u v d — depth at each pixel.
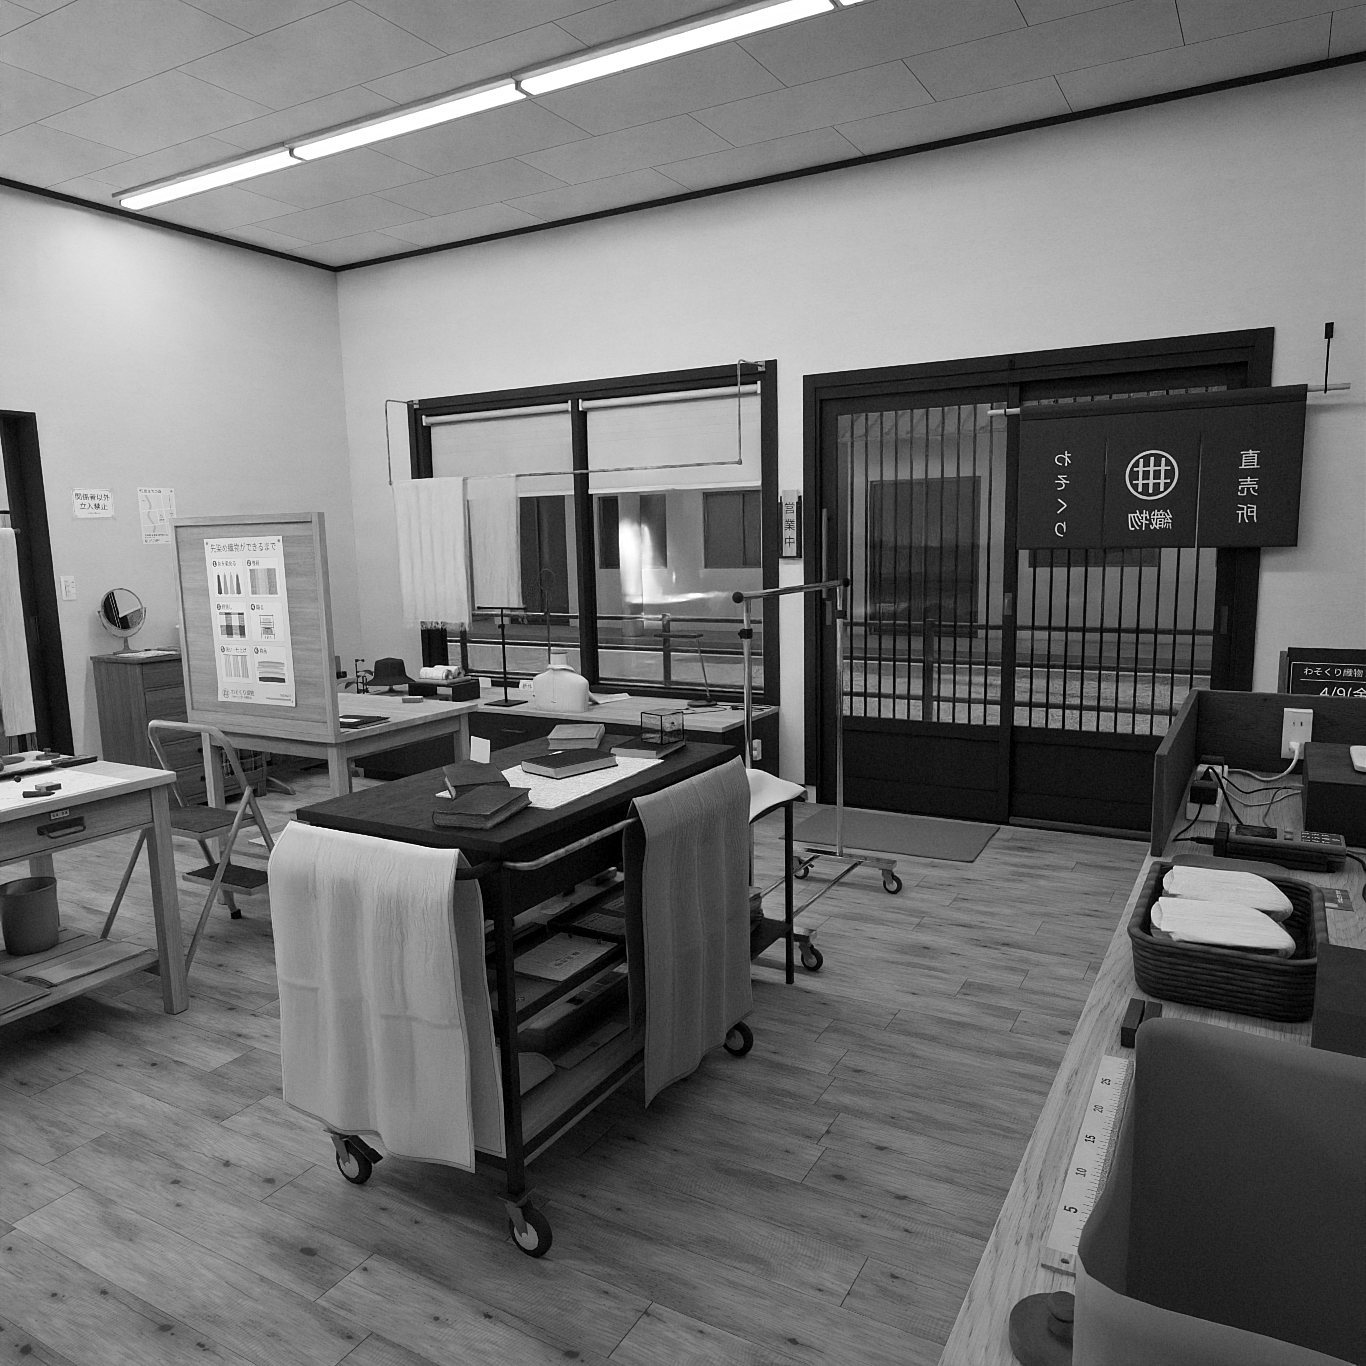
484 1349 1.801
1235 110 4.045
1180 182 4.171
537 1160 2.344
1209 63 3.885
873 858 4.046
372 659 6.836
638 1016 2.344
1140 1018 1.014
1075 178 4.358
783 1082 2.653
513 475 5.691
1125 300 4.330
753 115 4.277
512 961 1.961
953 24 3.542
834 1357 1.766
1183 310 4.230
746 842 2.612
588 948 2.324
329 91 3.961
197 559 3.786
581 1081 2.316
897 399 4.886
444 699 5.775
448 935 1.850
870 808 5.235
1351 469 4.024
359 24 3.453
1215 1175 0.294
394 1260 2.028
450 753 5.728
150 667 5.146
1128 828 4.682
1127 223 4.286
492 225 5.701
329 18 3.409
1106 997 1.102
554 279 5.712
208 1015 3.102
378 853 1.939
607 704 5.573
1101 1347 0.192
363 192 5.116
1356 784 1.575
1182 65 3.897
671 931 2.312
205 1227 2.139
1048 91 4.104
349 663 6.783
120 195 5.022
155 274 5.482
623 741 2.785
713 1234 2.083
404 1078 1.953
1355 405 3.989
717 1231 2.092
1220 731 2.111
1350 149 3.884
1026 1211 0.760
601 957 2.294
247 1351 1.808
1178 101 4.135
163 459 5.580
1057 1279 0.691
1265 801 1.861
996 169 4.506
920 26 3.551
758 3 3.329
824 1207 2.159
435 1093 1.937
